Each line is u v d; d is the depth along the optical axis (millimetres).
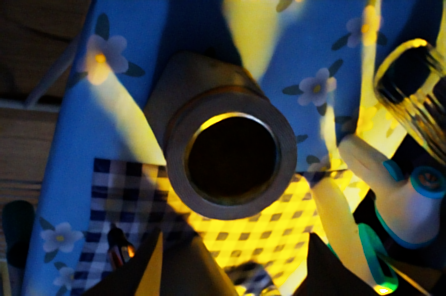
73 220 460
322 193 545
